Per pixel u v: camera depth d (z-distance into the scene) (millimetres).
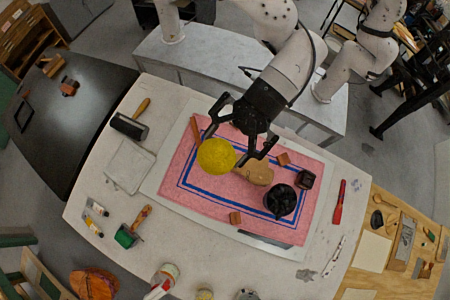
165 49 787
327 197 631
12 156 1460
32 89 742
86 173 619
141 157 642
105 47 1981
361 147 1683
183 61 764
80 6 1754
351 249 566
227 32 837
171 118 701
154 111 708
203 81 1819
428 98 924
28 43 1444
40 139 649
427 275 495
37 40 1453
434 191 1543
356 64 477
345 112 726
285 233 578
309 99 732
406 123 1853
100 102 715
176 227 584
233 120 344
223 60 772
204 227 589
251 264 554
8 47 952
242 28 2119
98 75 762
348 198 631
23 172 1418
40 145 640
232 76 746
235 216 576
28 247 1033
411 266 548
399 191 1541
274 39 260
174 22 687
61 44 1904
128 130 619
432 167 1664
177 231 580
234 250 568
